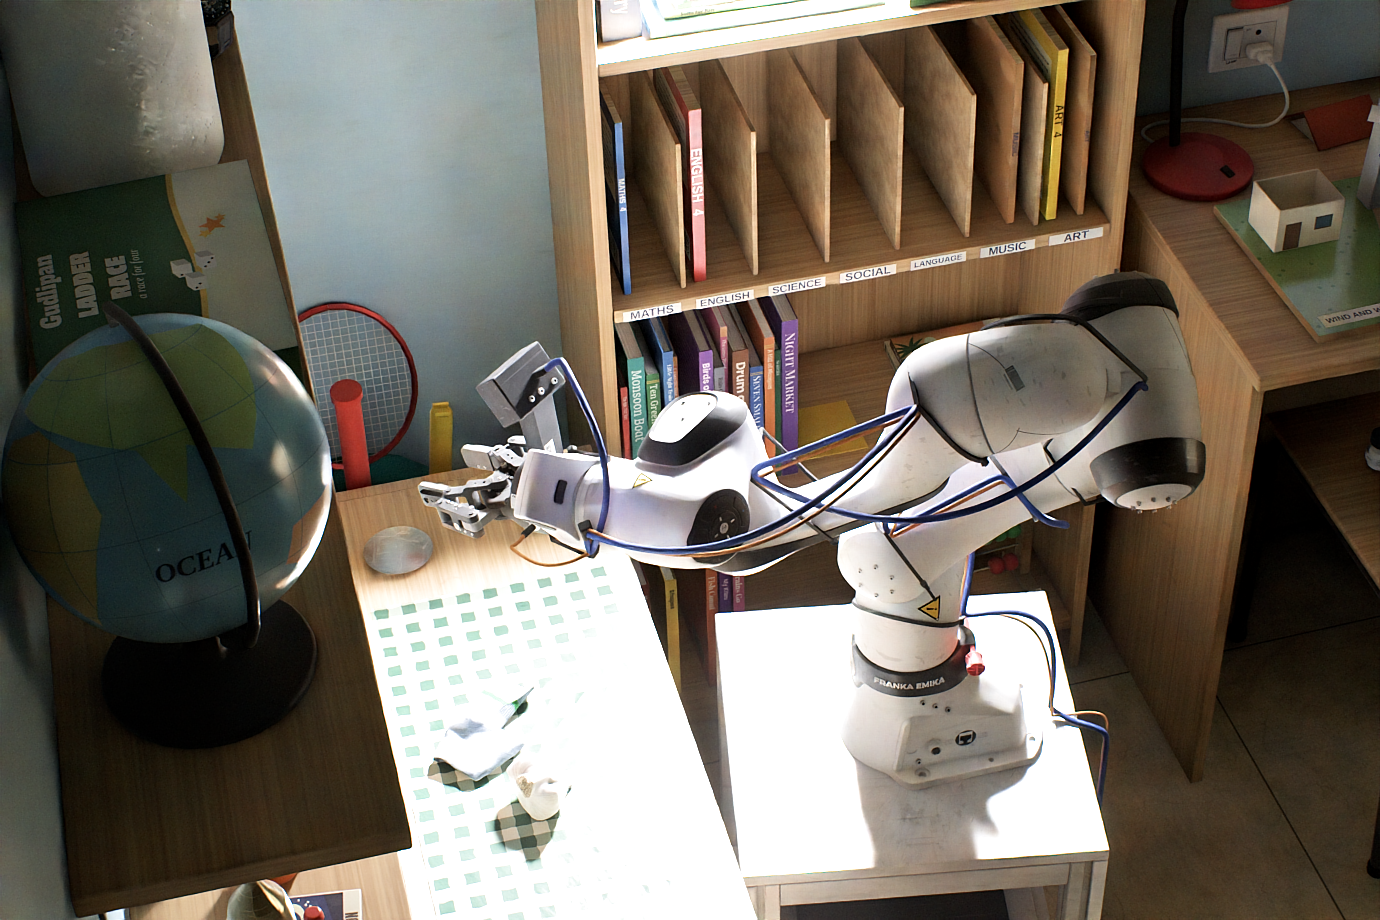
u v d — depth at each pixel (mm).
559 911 2372
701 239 2837
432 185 3000
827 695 2719
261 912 1602
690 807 2470
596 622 2679
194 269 1857
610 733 2551
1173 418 2153
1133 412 2154
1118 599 3417
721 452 2185
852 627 2800
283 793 1501
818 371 3275
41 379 1433
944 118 2918
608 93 2754
